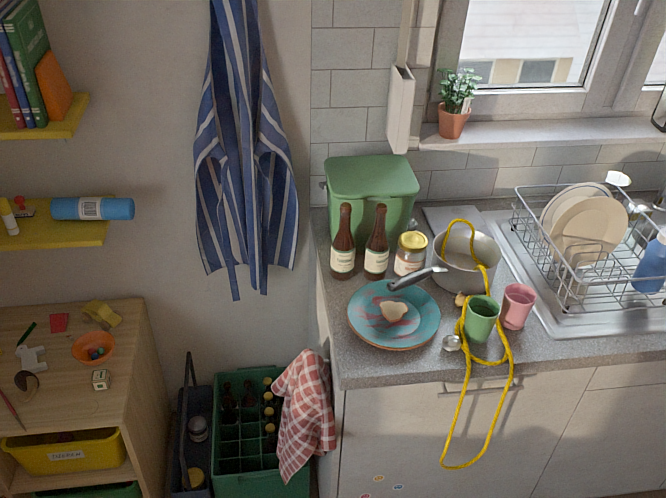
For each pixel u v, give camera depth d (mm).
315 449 1492
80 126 1382
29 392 1427
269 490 1778
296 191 1502
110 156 1443
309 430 1352
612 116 1723
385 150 1545
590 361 1238
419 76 1422
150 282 1725
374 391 1263
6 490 1547
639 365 1347
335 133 1490
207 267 1692
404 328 1253
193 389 2029
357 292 1316
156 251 1654
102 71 1306
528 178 1675
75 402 1447
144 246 1636
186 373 1814
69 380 1499
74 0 1204
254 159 1402
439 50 1493
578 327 1290
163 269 1700
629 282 1390
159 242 1635
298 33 1315
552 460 1587
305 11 1286
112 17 1236
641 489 1793
